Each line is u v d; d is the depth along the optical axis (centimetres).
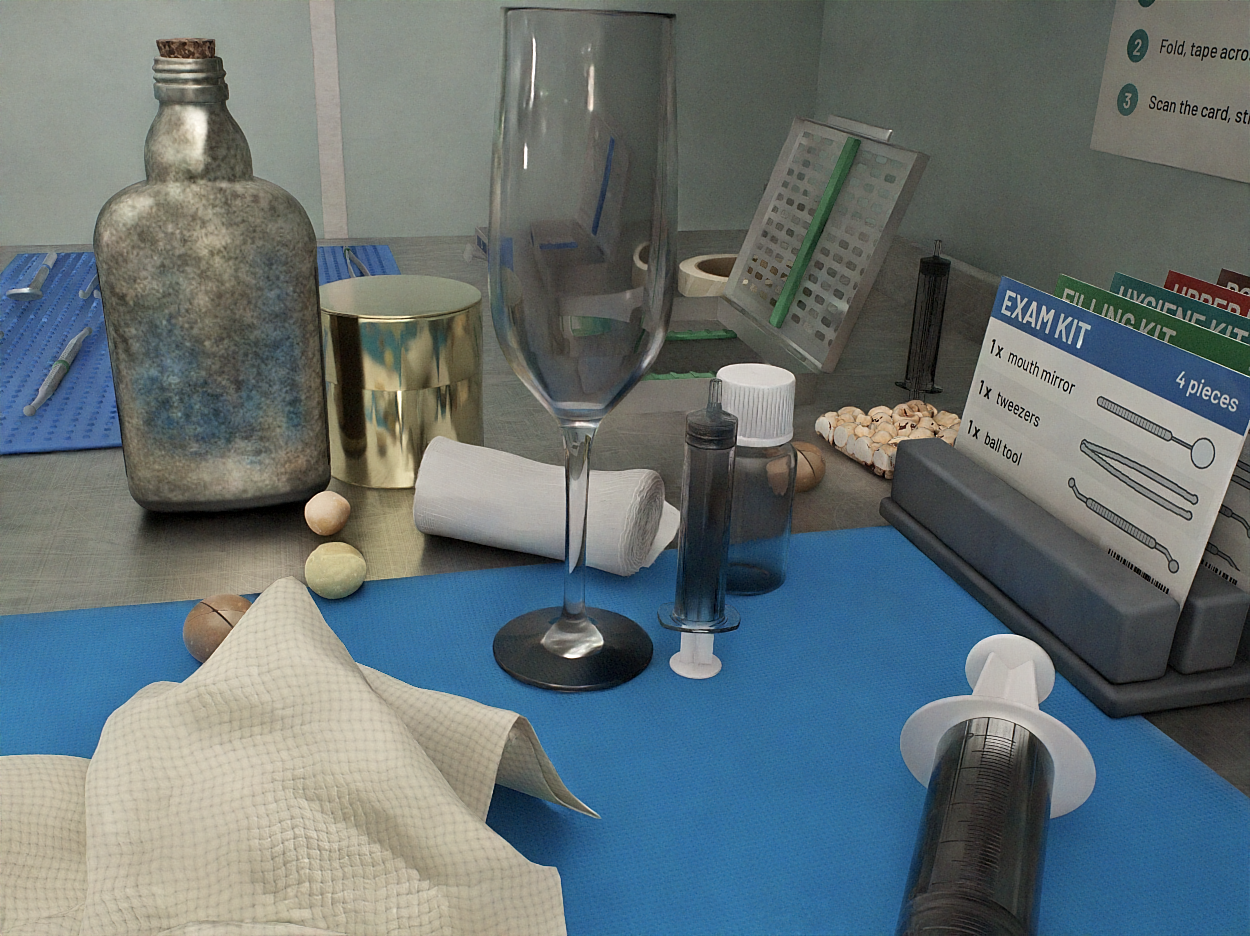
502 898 27.5
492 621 44.2
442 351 53.7
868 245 68.3
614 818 33.9
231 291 47.8
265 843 27.5
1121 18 76.3
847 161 72.6
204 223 46.5
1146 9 74.1
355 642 42.5
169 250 46.7
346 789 27.7
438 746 30.3
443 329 53.3
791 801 34.9
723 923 30.4
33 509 52.0
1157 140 74.1
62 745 36.3
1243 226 68.5
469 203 115.3
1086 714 39.8
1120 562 41.7
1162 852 33.5
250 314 48.4
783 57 118.5
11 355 71.4
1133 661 39.3
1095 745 38.2
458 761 30.2
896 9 104.3
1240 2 66.9
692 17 114.5
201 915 26.4
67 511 52.0
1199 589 40.0
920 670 42.0
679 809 34.4
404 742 28.0
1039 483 47.1
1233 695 40.6
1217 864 33.1
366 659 41.4
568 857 32.4
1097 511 43.8
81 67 101.7
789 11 116.9
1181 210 73.2
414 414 54.1
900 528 52.3
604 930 30.0
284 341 49.4
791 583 47.9
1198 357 39.6
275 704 27.9
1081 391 45.0
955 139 96.8
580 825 33.6
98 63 101.9
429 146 112.2
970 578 47.1
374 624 43.7
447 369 54.2
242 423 50.0
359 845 27.8
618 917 30.4
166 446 49.8
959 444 52.4
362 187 112.0
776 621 44.9
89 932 25.1
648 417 65.8
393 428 54.2
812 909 30.9
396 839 27.7
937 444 52.0
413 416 54.1
